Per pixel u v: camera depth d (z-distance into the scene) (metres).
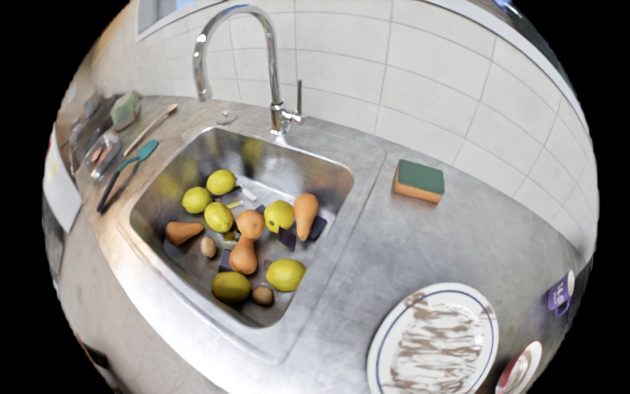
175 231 0.528
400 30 0.331
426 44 0.329
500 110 0.338
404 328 0.293
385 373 0.250
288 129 0.568
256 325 0.403
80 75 0.710
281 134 0.560
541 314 0.256
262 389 0.246
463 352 0.261
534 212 0.438
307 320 0.319
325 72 0.493
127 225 0.401
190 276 0.511
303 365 0.276
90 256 1.178
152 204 0.501
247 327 0.307
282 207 0.561
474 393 0.199
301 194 0.598
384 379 0.244
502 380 0.169
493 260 0.365
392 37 0.353
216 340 0.289
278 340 0.297
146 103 0.808
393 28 0.334
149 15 0.463
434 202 0.448
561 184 0.310
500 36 0.204
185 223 0.564
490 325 0.269
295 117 0.508
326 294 0.346
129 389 0.528
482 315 0.285
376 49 0.393
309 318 0.323
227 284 0.436
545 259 0.343
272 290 0.512
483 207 0.444
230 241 0.575
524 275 0.332
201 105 0.697
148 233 0.493
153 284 0.331
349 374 0.267
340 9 0.341
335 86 0.515
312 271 0.366
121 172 0.514
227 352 0.279
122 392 0.416
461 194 0.465
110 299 1.008
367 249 0.392
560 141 0.248
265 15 0.303
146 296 0.314
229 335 0.294
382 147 0.546
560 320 0.202
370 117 0.541
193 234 0.570
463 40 0.274
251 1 0.370
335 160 0.512
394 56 0.388
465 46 0.283
